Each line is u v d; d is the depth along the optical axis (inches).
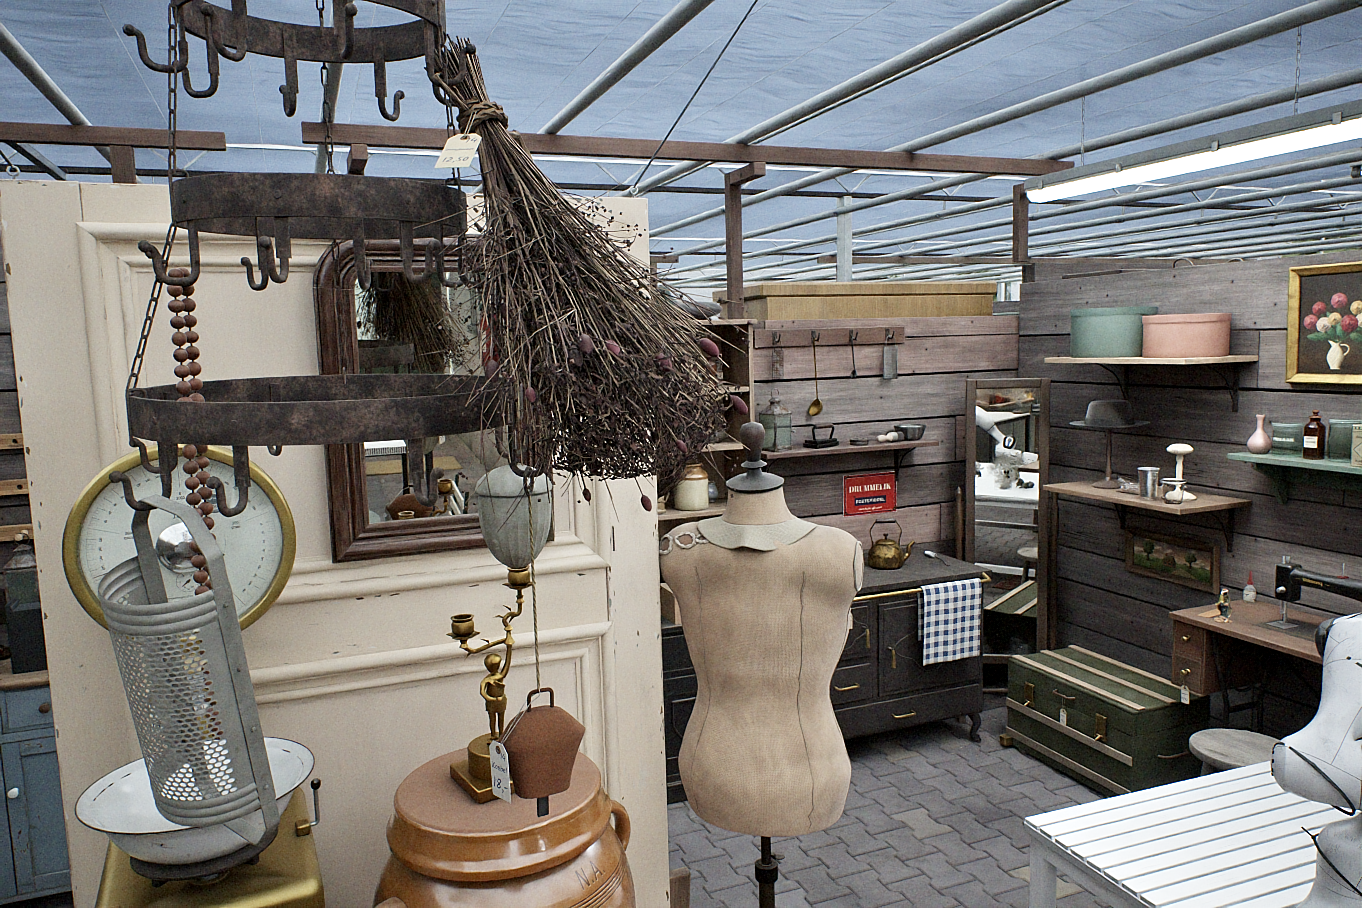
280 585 56.21
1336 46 151.97
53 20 123.13
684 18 96.63
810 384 177.36
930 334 185.79
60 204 57.31
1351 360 132.39
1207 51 114.37
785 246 348.97
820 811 70.51
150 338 60.17
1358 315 130.99
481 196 66.15
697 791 72.37
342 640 65.70
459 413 37.93
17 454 133.22
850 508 182.90
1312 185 234.15
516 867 49.26
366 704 67.22
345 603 65.53
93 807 47.97
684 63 150.88
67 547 51.45
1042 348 187.37
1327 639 70.72
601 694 72.89
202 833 45.71
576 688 72.75
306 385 49.44
